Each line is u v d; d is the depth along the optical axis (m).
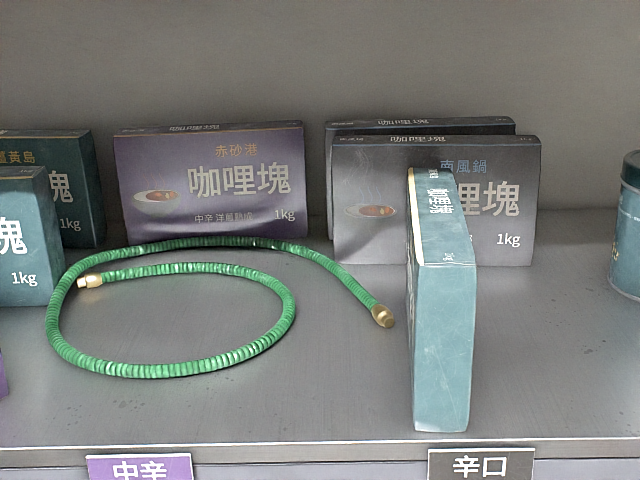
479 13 0.853
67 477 0.538
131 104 0.899
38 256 0.706
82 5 0.854
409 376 0.597
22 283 0.718
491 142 0.738
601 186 0.935
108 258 0.794
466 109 0.897
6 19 0.861
